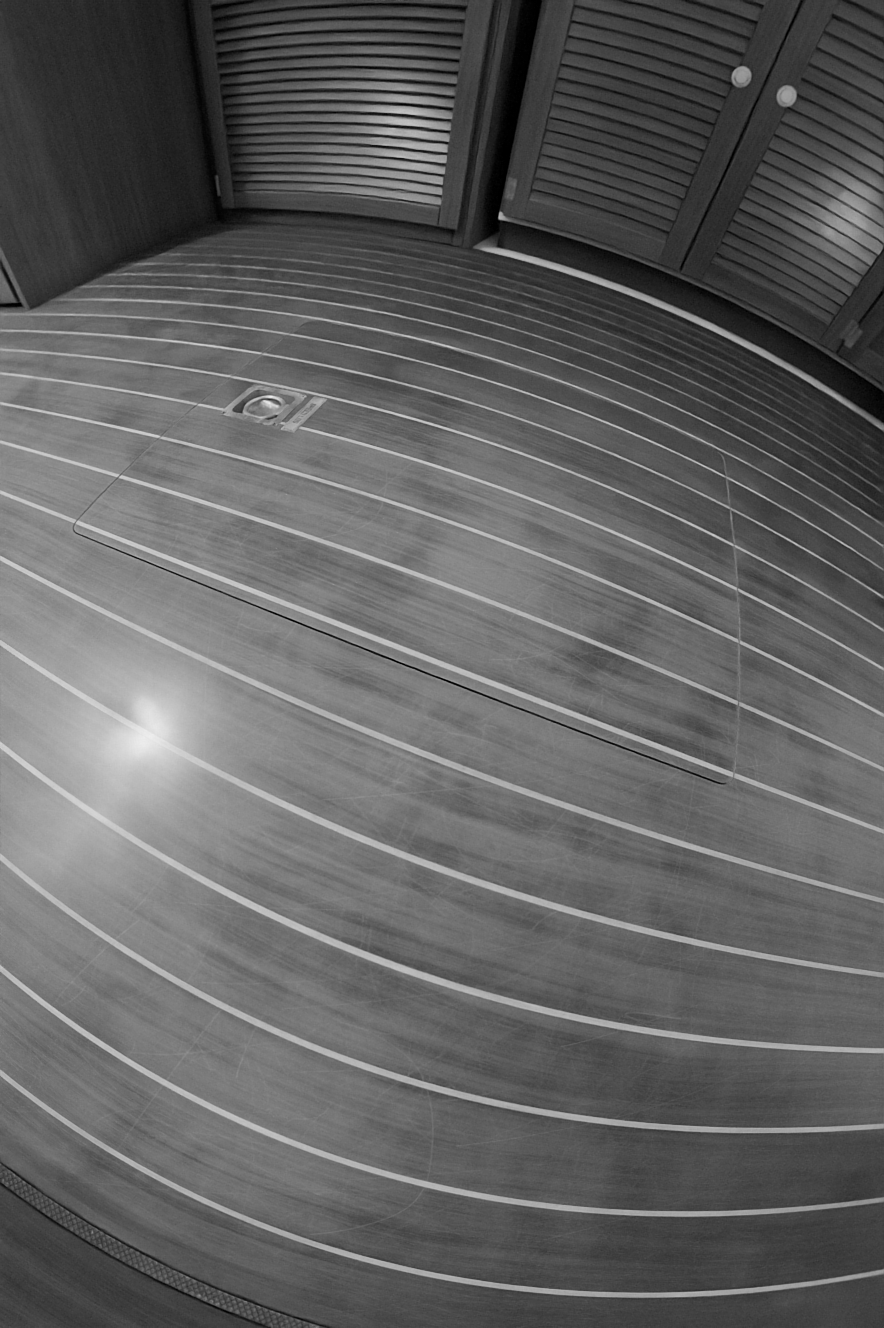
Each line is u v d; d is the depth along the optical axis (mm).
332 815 244
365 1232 133
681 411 502
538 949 220
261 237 712
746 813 267
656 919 232
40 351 456
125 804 229
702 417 506
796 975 214
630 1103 177
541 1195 149
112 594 291
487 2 315
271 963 203
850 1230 117
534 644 310
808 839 261
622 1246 130
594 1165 158
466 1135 167
